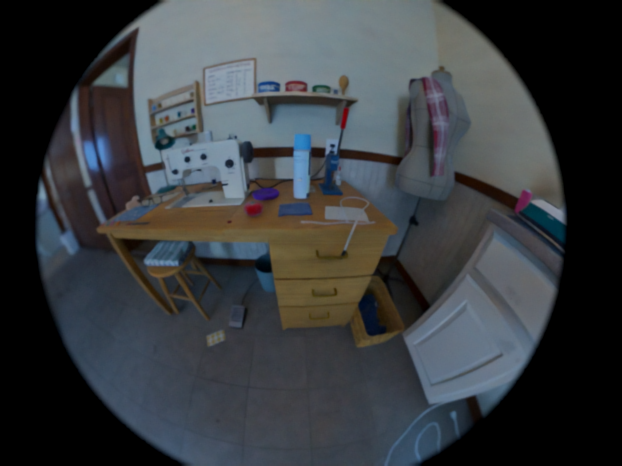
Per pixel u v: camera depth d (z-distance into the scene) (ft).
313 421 1.236
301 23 1.360
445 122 1.238
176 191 2.452
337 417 1.268
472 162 1.627
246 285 3.589
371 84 2.003
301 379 1.848
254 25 1.325
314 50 1.687
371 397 1.476
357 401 1.458
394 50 1.547
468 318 0.962
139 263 3.733
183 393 1.289
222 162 1.661
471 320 0.916
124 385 0.865
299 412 1.367
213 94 1.983
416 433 0.713
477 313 0.867
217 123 2.303
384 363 1.956
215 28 1.232
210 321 2.637
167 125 2.149
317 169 2.888
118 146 2.996
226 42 1.460
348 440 0.912
